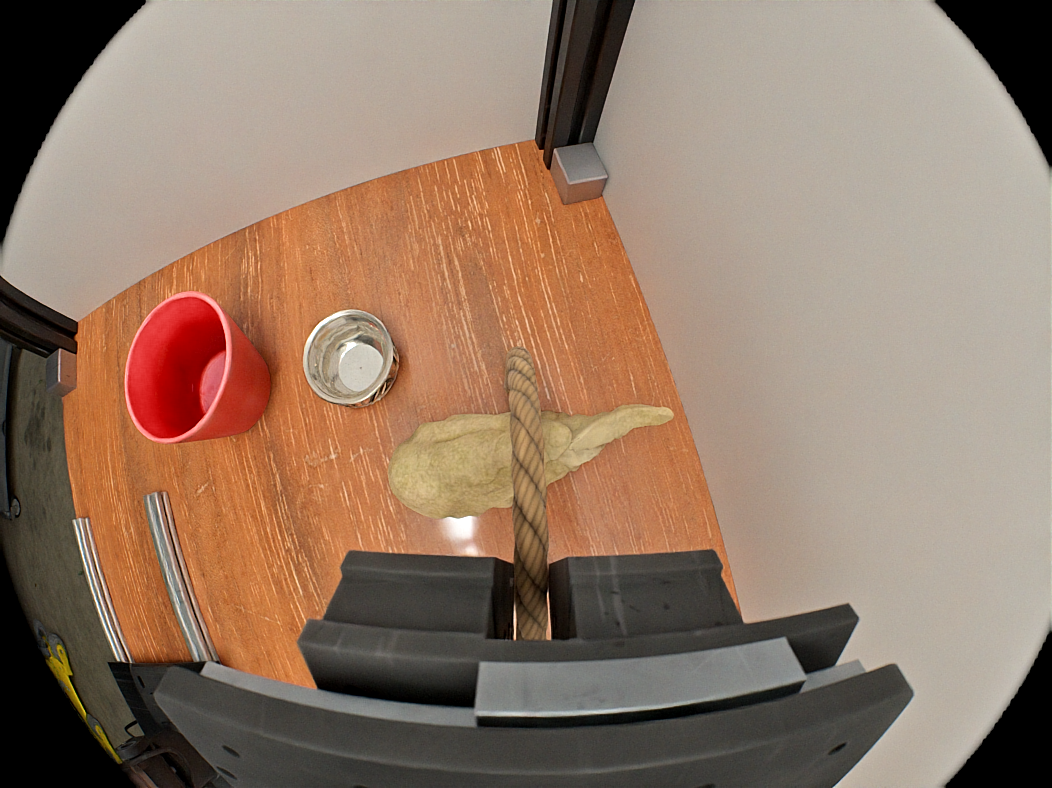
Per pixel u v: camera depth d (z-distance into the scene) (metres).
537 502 0.151
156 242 0.326
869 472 0.183
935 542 0.142
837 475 0.208
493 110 0.356
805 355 0.212
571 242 0.399
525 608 0.151
